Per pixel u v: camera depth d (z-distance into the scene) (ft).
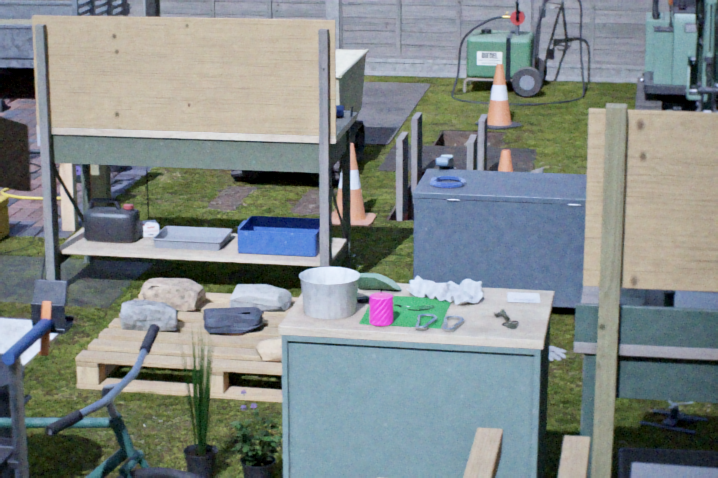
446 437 17.193
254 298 25.372
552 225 26.047
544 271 26.256
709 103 34.093
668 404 22.676
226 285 28.312
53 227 27.741
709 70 33.522
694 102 38.904
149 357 23.525
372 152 38.118
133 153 27.260
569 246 26.072
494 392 16.962
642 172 16.035
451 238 26.444
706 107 34.125
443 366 17.008
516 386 16.896
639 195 16.096
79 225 32.303
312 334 17.179
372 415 17.304
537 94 44.719
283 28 26.179
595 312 16.491
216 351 23.737
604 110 15.966
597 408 16.508
